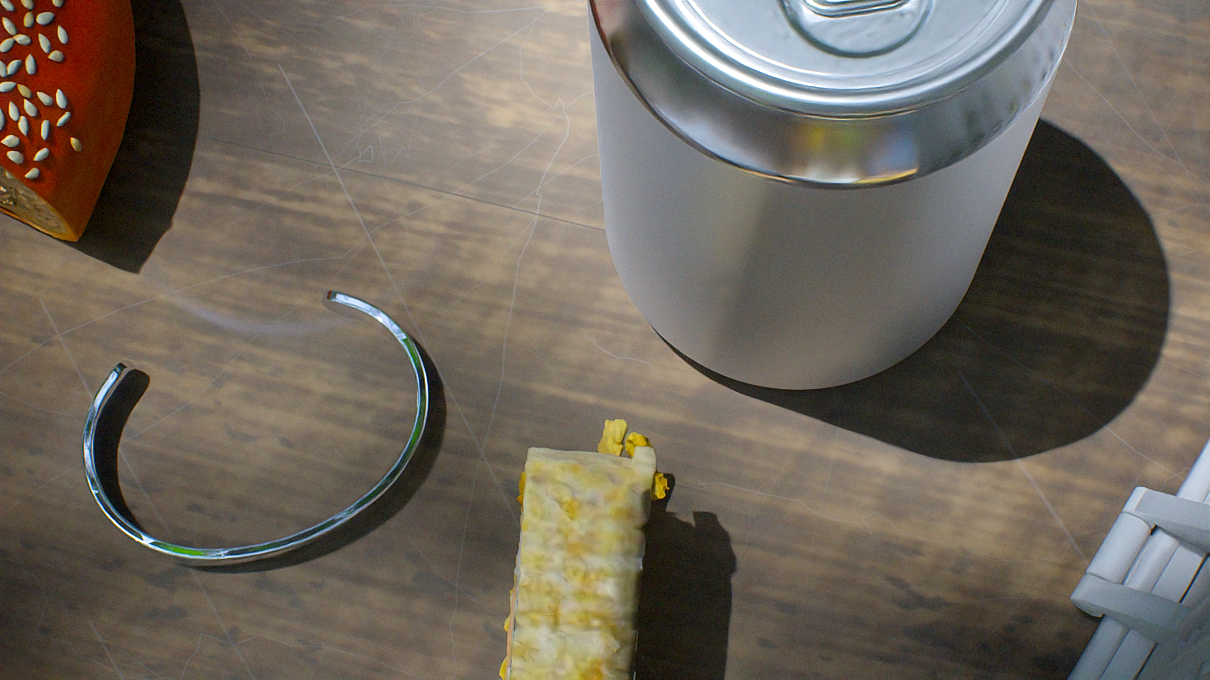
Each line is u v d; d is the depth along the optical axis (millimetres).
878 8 285
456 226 407
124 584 391
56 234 404
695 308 362
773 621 385
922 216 311
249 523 393
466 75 415
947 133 290
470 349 400
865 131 287
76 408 400
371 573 390
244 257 407
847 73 284
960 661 382
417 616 387
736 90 280
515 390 398
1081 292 400
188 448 397
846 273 328
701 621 386
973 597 385
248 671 386
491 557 390
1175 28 413
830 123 286
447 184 409
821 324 352
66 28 376
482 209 408
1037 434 393
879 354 377
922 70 286
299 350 401
